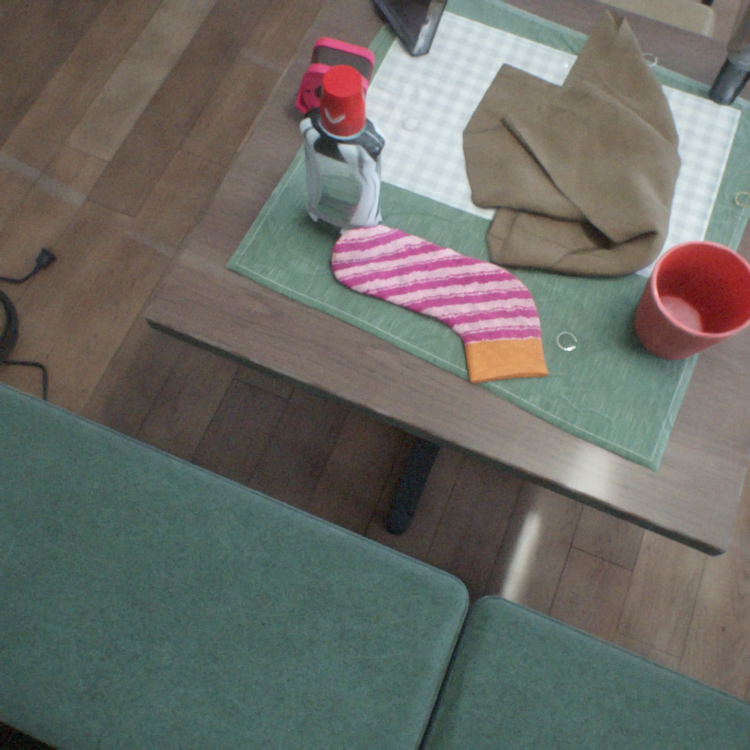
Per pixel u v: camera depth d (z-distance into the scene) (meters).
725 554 1.514
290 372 0.822
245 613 1.006
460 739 0.959
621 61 0.981
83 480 1.064
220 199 0.899
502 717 0.969
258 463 1.554
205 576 1.022
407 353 0.834
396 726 0.962
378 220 0.856
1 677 0.969
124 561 1.026
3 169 1.794
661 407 0.818
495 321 0.836
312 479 1.545
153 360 1.629
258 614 1.006
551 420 0.809
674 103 0.969
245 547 1.037
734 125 0.959
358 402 0.812
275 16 1.991
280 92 0.960
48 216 1.751
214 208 0.894
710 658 1.441
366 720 0.963
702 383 0.831
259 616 1.005
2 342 1.626
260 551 1.036
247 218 0.891
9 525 1.039
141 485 1.064
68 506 1.051
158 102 1.879
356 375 0.823
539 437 0.803
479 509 1.532
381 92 0.961
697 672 1.431
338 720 0.962
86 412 1.582
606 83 0.972
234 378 1.620
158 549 1.033
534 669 0.991
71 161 1.808
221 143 1.839
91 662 0.979
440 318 0.842
